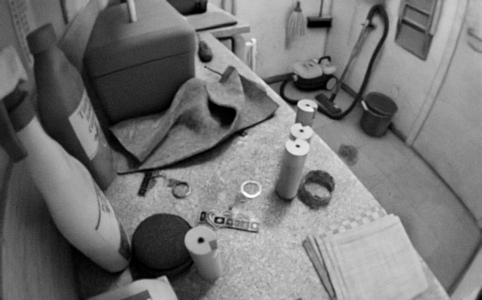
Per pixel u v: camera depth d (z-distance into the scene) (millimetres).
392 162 1559
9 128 106
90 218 194
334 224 310
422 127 1502
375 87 1846
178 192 349
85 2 879
